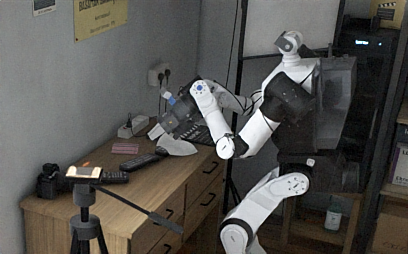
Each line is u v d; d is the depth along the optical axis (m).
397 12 2.811
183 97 2.242
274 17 2.599
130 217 2.118
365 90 2.940
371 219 3.040
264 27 2.606
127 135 2.776
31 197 2.275
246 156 2.162
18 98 2.118
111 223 2.083
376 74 3.054
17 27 2.019
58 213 2.162
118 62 2.718
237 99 2.410
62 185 2.261
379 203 3.378
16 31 2.020
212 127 2.188
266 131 2.013
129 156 2.600
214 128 2.180
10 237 2.276
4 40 1.975
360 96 2.894
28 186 2.304
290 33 2.091
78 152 2.586
